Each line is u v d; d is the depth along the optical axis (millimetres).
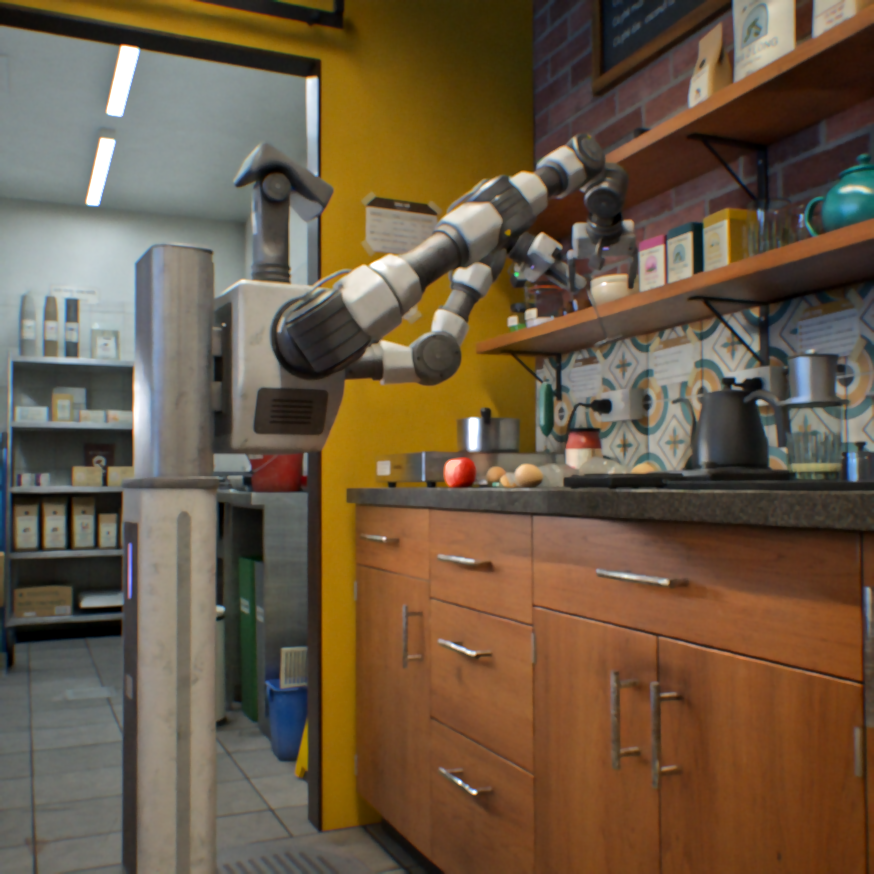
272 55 2500
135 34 2379
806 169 1829
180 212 6251
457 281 1849
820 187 1800
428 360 1795
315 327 1341
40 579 5914
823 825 1034
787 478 1533
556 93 2695
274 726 3173
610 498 1370
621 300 2002
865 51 1504
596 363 2484
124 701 1479
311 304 1343
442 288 2678
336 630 2524
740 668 1155
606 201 1660
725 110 1739
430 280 1444
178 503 1386
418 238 2651
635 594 1355
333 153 2560
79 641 5543
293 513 3356
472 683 1843
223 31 2450
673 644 1275
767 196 1927
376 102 2614
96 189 5573
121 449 6130
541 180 1563
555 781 1554
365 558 2424
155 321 1406
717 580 1195
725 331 2030
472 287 1841
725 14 2049
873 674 925
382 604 2307
